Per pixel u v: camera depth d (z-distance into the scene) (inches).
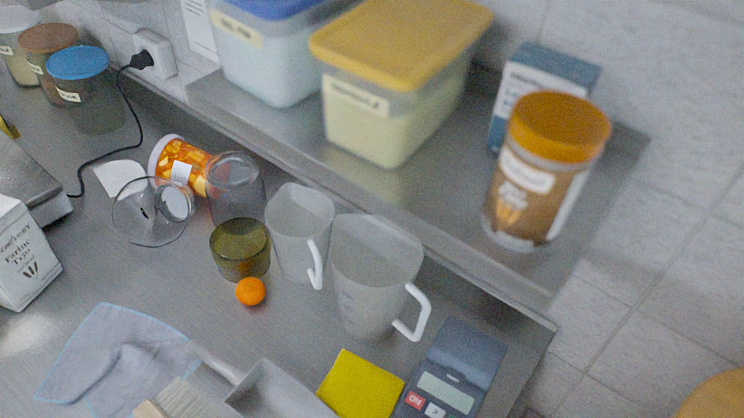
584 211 21.20
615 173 22.95
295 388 31.60
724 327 26.16
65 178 44.55
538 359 35.30
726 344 26.65
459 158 23.05
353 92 20.06
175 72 44.88
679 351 28.77
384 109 19.67
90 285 37.32
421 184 21.76
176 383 31.97
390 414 31.96
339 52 19.22
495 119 22.28
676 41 20.25
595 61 22.60
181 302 36.78
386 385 32.71
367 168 22.25
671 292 26.91
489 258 19.22
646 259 26.70
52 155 46.43
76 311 35.82
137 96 51.26
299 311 36.82
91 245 39.79
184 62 43.57
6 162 40.42
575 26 22.28
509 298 34.78
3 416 30.75
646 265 26.91
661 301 27.61
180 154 41.58
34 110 50.67
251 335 35.31
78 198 43.05
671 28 20.10
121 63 50.76
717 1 18.73
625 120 23.27
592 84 19.54
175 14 40.28
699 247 24.54
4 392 31.73
